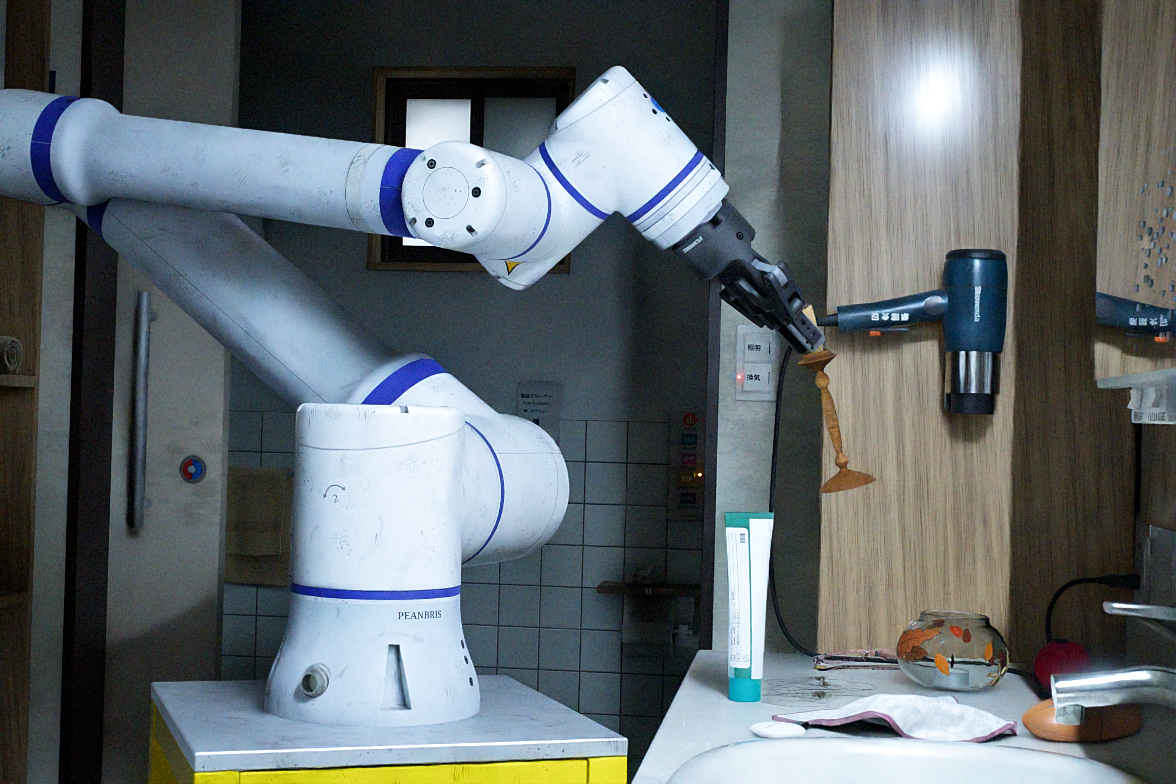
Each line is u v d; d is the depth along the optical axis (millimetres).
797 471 2792
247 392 4403
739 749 1493
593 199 1770
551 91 4409
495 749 1521
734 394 2807
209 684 1796
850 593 2260
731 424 2807
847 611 2260
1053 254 2237
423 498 1620
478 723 1613
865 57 2270
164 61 3086
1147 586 2113
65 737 2925
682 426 4237
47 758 2937
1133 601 2294
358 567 1604
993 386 2169
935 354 2252
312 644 1613
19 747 2910
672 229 1770
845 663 2160
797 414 2794
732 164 2814
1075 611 2225
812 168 2798
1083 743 1654
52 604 2941
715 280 2806
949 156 2255
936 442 2250
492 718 1641
